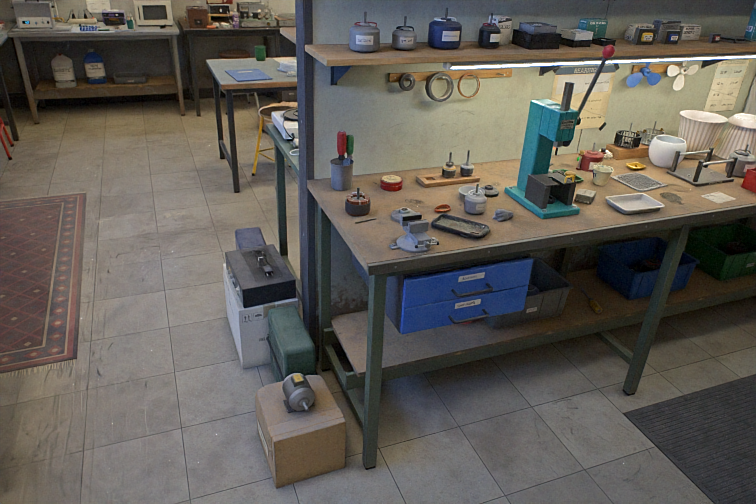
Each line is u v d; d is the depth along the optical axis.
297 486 1.970
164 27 5.394
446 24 1.886
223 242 3.452
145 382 2.380
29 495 1.895
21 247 3.288
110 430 2.149
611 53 1.721
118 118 5.497
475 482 2.016
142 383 2.374
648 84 2.501
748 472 2.100
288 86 3.854
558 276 2.486
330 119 2.052
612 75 2.408
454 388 2.428
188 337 2.649
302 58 1.937
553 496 1.979
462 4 2.034
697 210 2.030
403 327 1.766
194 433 2.154
